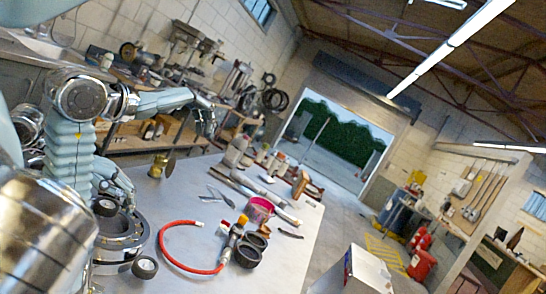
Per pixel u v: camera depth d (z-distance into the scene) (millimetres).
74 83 366
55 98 358
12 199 189
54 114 389
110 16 2654
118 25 2788
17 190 191
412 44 6342
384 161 8079
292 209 1741
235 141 1849
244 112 6716
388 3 4897
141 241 690
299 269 1118
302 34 8325
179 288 715
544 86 5177
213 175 1574
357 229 5391
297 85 8576
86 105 387
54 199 202
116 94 422
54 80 369
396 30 5578
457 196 4970
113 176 643
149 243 811
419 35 5737
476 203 4221
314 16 6753
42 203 196
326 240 4076
